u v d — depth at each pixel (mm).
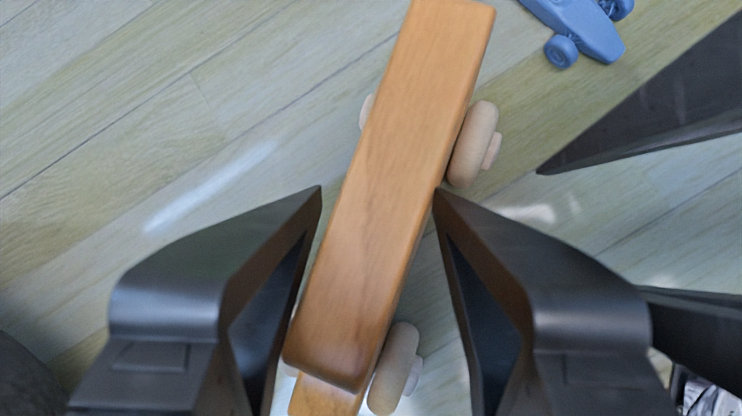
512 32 203
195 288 73
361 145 120
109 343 72
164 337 73
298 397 154
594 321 70
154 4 233
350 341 114
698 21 192
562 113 196
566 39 184
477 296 114
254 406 101
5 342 181
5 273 228
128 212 222
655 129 97
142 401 64
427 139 118
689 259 182
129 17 234
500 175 197
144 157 224
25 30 243
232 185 215
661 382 67
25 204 231
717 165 184
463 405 188
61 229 226
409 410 191
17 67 241
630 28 196
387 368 158
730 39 83
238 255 85
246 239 93
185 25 229
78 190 227
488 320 110
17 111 238
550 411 64
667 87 94
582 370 69
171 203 219
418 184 116
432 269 196
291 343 116
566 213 191
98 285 219
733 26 83
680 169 186
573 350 71
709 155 185
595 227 188
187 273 76
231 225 101
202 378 67
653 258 184
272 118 216
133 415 63
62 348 218
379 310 114
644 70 193
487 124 163
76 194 227
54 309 221
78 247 223
